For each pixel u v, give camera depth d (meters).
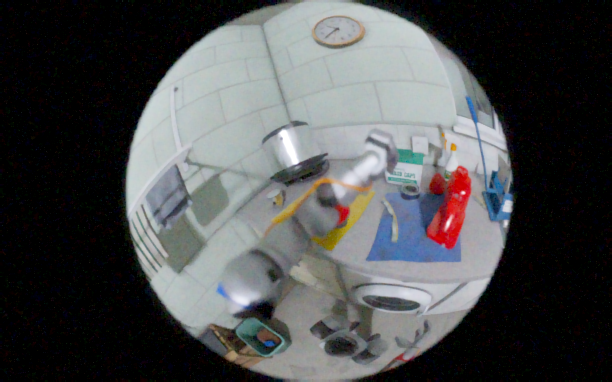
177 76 0.201
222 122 0.598
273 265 0.180
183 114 0.380
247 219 0.654
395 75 0.472
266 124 0.834
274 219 0.604
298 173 0.676
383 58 0.433
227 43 0.342
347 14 0.244
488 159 0.313
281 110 0.903
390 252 0.349
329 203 0.263
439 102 0.415
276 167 0.703
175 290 0.296
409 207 0.459
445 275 0.209
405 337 0.431
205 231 0.585
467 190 0.233
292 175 0.677
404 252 0.331
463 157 0.467
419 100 0.486
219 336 0.329
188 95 0.355
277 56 0.669
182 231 0.462
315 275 0.759
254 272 0.155
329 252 0.412
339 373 0.251
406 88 0.487
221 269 0.645
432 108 0.465
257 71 0.660
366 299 0.636
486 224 0.212
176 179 0.287
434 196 0.452
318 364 0.391
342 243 0.427
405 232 0.384
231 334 0.492
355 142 0.829
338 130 0.841
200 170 0.551
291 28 0.444
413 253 0.316
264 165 0.873
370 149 0.261
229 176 0.695
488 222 0.208
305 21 0.370
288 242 0.212
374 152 0.255
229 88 0.559
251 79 0.651
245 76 0.609
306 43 0.533
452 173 0.278
